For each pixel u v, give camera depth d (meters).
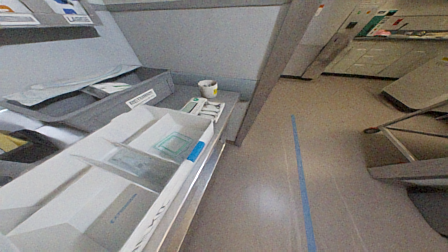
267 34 0.360
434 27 2.081
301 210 0.819
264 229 0.746
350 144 1.249
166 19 0.406
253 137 1.336
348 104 1.840
